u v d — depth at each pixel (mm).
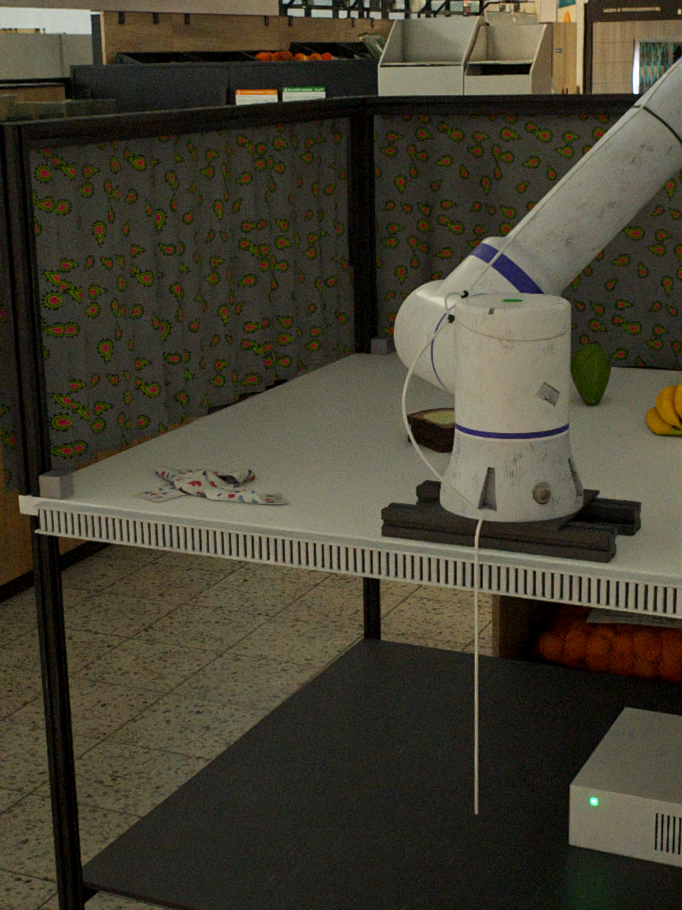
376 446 2691
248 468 2566
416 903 2536
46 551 2451
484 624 4404
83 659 4211
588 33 15255
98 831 3270
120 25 7690
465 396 2100
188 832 2785
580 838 2699
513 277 2233
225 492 2388
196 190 2883
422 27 6661
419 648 3623
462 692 3368
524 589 2068
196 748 3653
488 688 3386
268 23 9089
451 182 3405
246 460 2617
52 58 10031
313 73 6956
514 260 2237
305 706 3313
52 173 2483
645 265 3271
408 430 2056
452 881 2601
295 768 3026
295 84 7005
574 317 3355
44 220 2460
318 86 6961
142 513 2335
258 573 4881
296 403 3038
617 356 3319
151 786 3467
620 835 2664
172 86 7265
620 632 3711
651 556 2077
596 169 2271
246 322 3109
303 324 3338
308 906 2534
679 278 3230
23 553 4648
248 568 4931
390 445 2696
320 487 2443
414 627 4393
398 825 2794
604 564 2048
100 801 3402
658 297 3275
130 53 7683
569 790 2911
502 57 6548
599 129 3228
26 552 4662
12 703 3932
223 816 2841
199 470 2549
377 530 2216
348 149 6974
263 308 3169
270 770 3020
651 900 2529
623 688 3371
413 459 2600
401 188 3453
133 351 2742
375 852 2701
